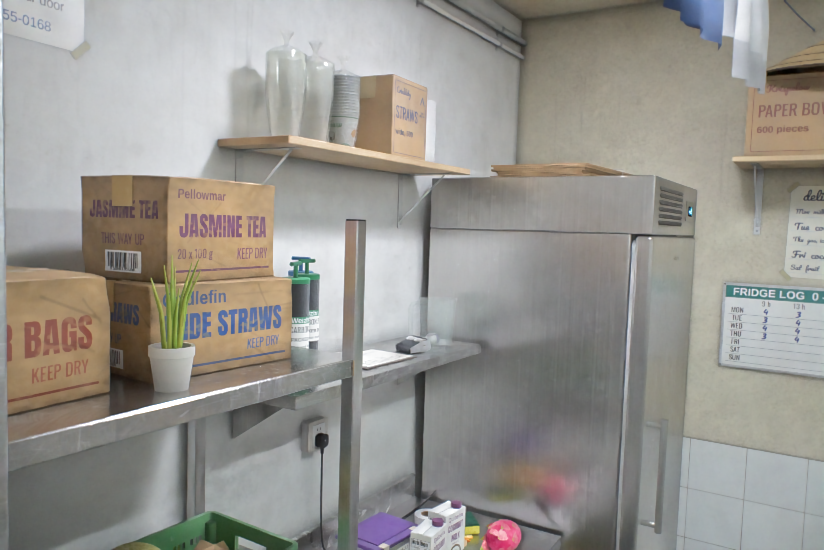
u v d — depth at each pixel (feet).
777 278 8.288
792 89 7.306
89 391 3.159
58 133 4.185
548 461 7.128
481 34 8.685
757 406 8.464
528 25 9.816
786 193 8.199
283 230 5.929
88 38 4.310
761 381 8.429
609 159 9.291
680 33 8.747
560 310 6.988
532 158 9.871
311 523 6.517
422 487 7.962
